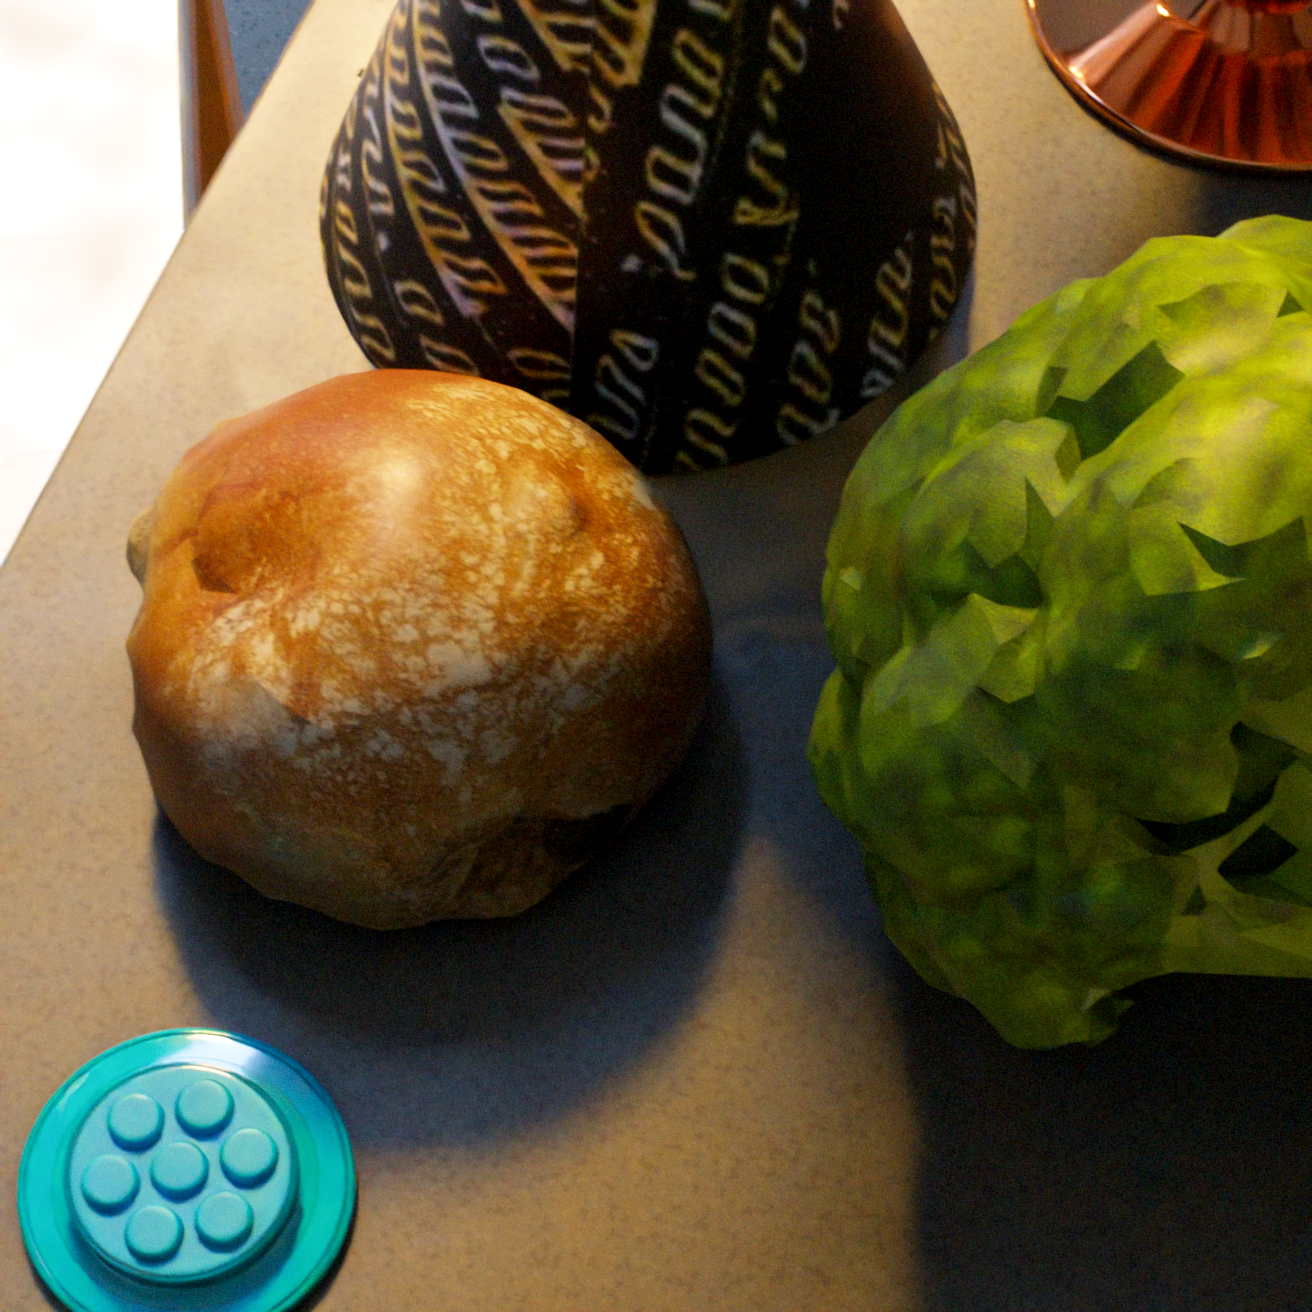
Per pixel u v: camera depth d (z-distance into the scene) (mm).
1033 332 527
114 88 795
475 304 630
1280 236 532
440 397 587
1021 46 695
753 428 639
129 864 604
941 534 501
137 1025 588
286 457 578
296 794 562
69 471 646
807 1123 577
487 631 560
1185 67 687
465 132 611
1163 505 469
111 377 657
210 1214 558
